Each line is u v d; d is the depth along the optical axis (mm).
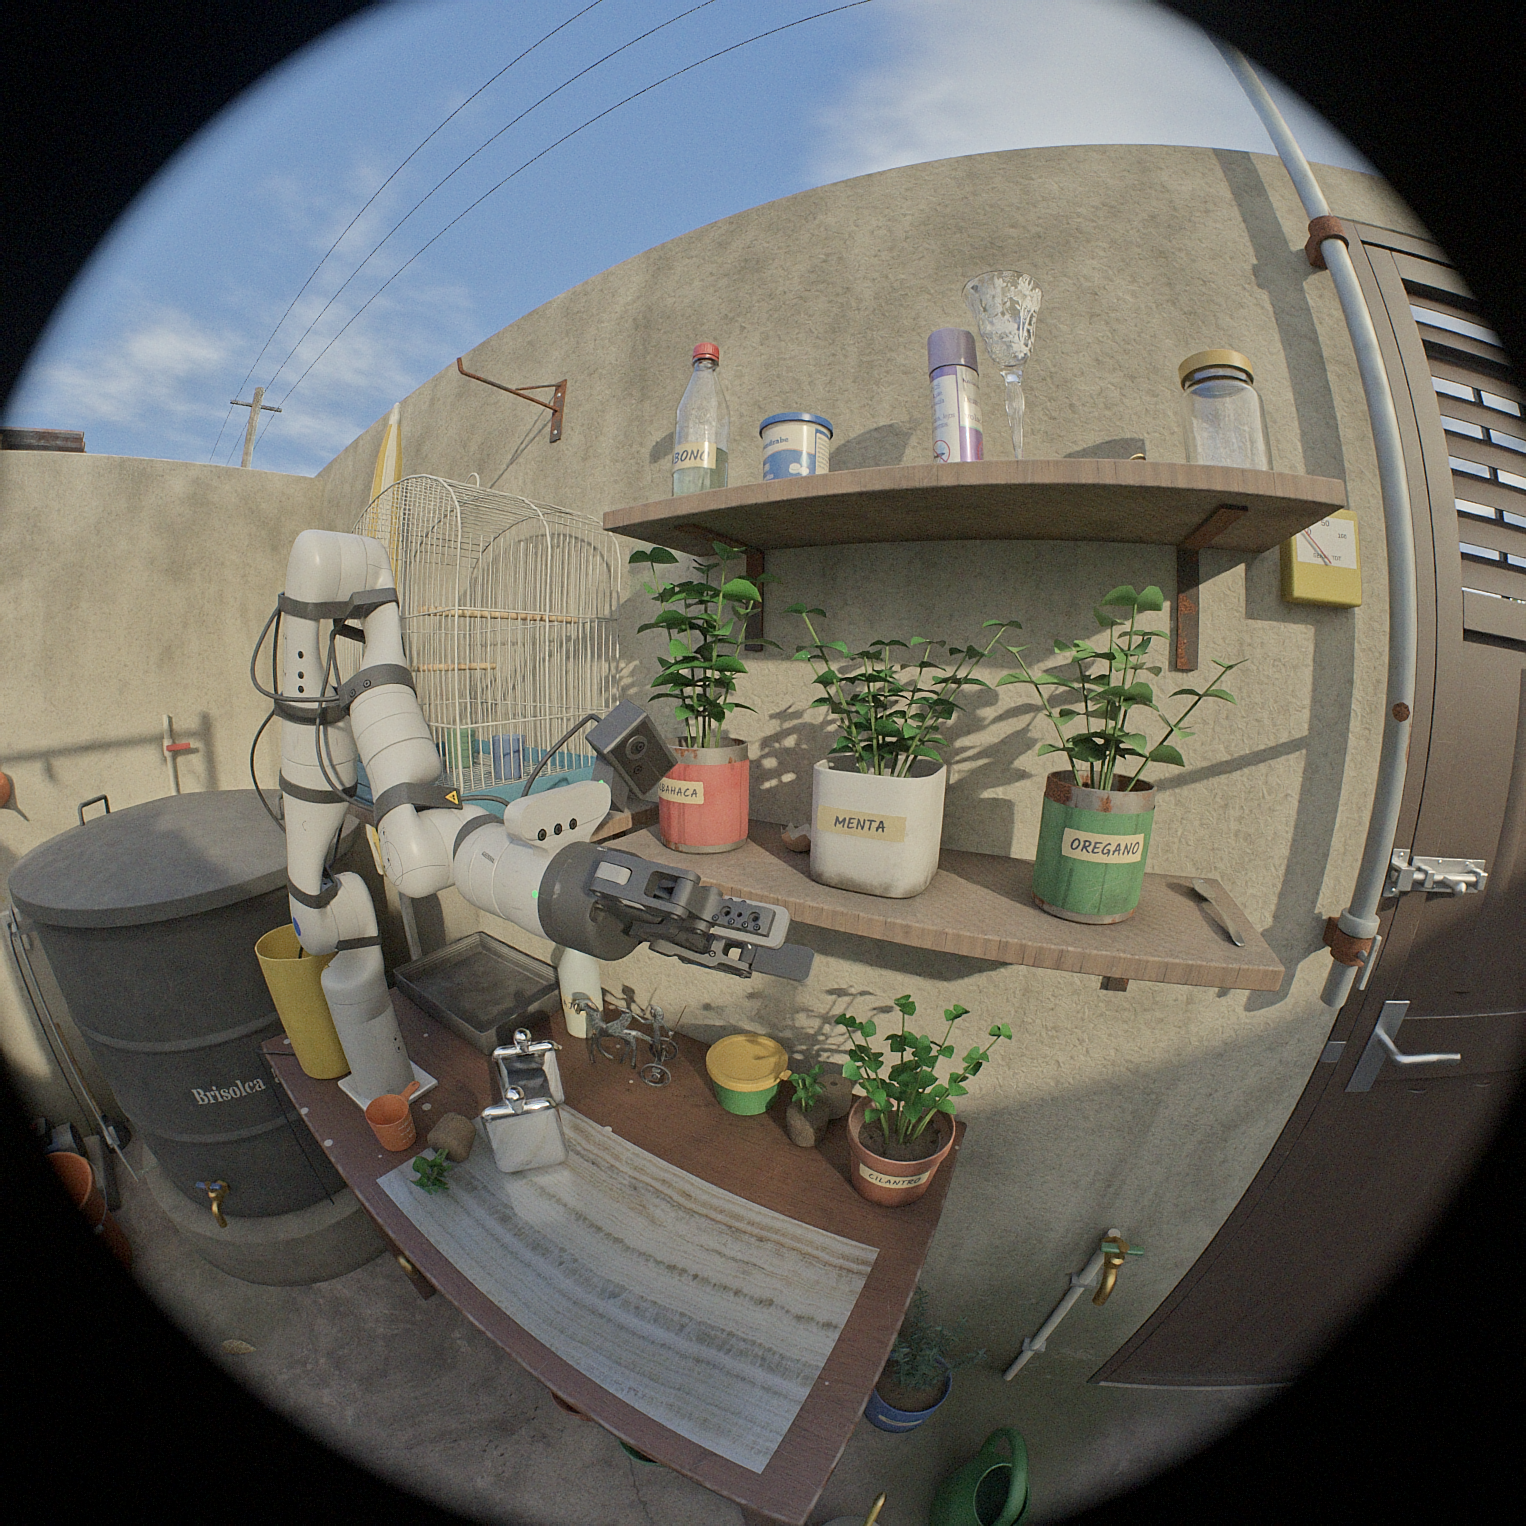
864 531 551
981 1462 356
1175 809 482
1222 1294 428
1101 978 531
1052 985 560
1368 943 326
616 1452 449
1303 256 290
